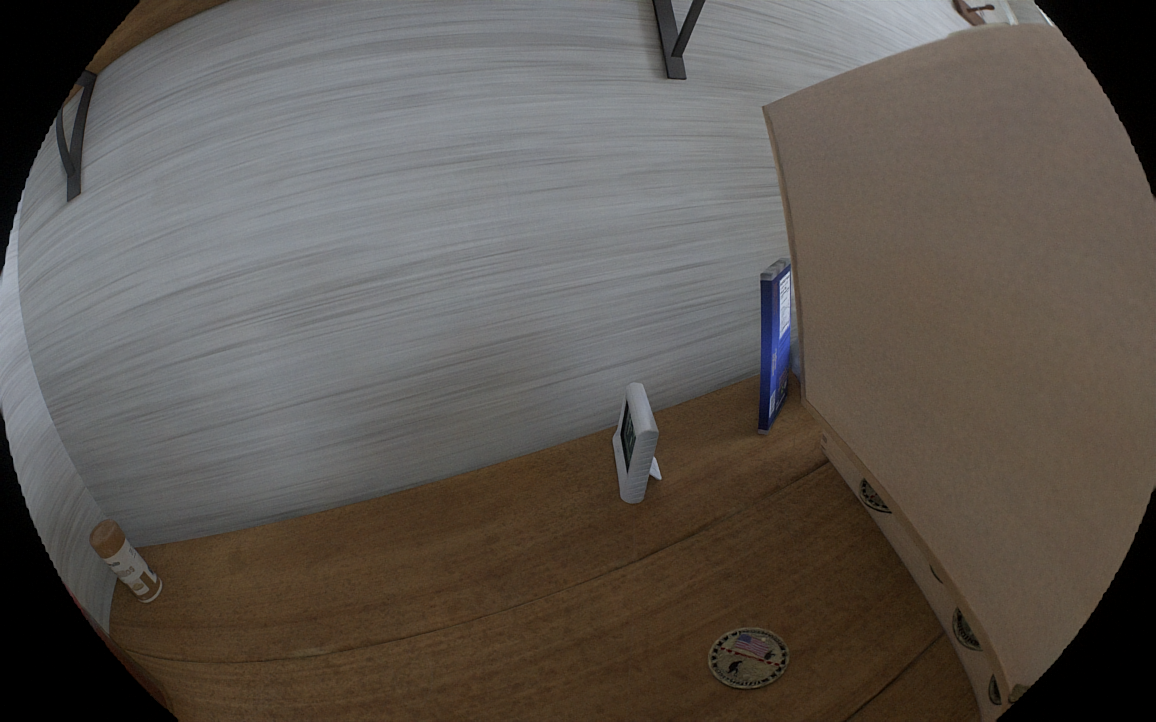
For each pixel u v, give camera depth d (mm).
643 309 450
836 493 300
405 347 364
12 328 138
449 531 320
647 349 467
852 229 199
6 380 112
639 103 380
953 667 127
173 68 196
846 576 223
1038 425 94
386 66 283
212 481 314
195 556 271
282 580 260
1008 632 85
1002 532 109
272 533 315
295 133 272
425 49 290
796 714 140
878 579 212
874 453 223
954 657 134
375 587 261
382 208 322
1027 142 73
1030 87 59
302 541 307
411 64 290
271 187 278
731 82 411
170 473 292
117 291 235
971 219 112
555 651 208
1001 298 107
